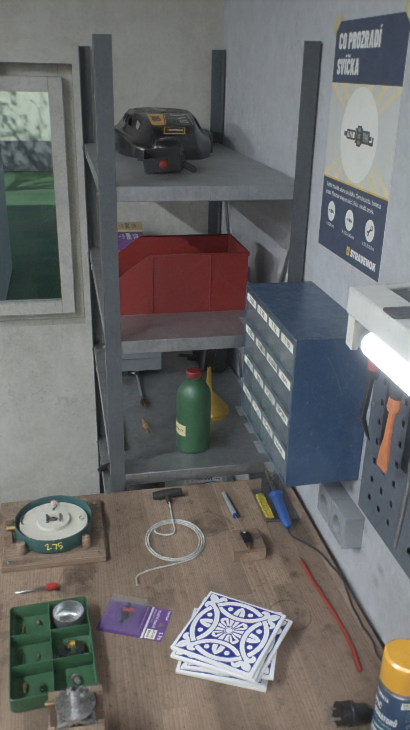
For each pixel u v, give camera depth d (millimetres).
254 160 1852
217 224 2379
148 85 2178
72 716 971
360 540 1328
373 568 1284
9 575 1381
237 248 1793
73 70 2118
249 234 2001
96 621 1272
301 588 1365
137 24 2103
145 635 1242
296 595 1346
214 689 1138
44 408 2549
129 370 2170
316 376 1216
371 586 1298
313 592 1355
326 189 1394
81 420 2599
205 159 1849
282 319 1275
